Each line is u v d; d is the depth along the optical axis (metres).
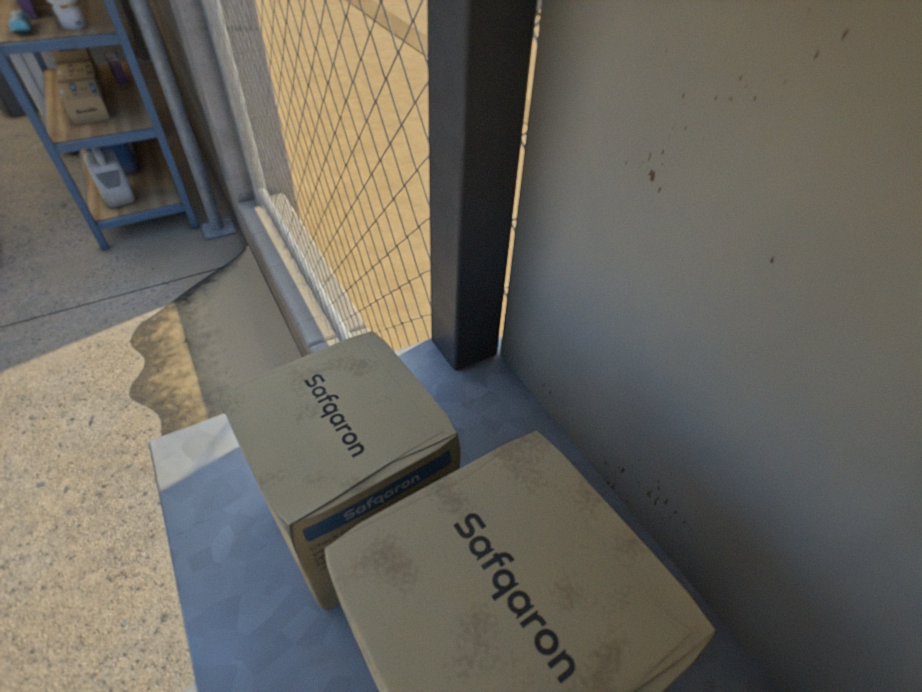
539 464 0.208
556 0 0.223
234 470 0.316
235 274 2.431
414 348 0.395
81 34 2.007
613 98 0.214
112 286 2.334
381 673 0.155
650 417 0.265
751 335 0.196
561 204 0.269
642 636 0.165
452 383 0.373
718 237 0.194
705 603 0.275
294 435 0.223
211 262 2.488
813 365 0.178
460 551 0.182
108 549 1.522
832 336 0.168
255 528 0.292
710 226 0.195
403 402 0.239
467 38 0.226
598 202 0.244
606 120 0.222
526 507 0.195
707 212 0.194
